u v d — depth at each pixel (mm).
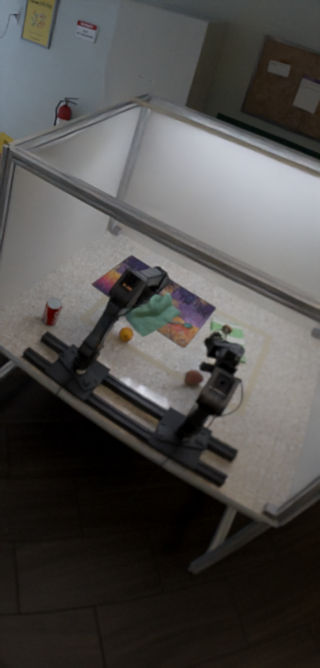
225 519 1283
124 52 2714
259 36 2614
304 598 1030
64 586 1117
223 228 2037
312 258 1773
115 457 1736
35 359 1469
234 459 1158
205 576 1167
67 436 1824
